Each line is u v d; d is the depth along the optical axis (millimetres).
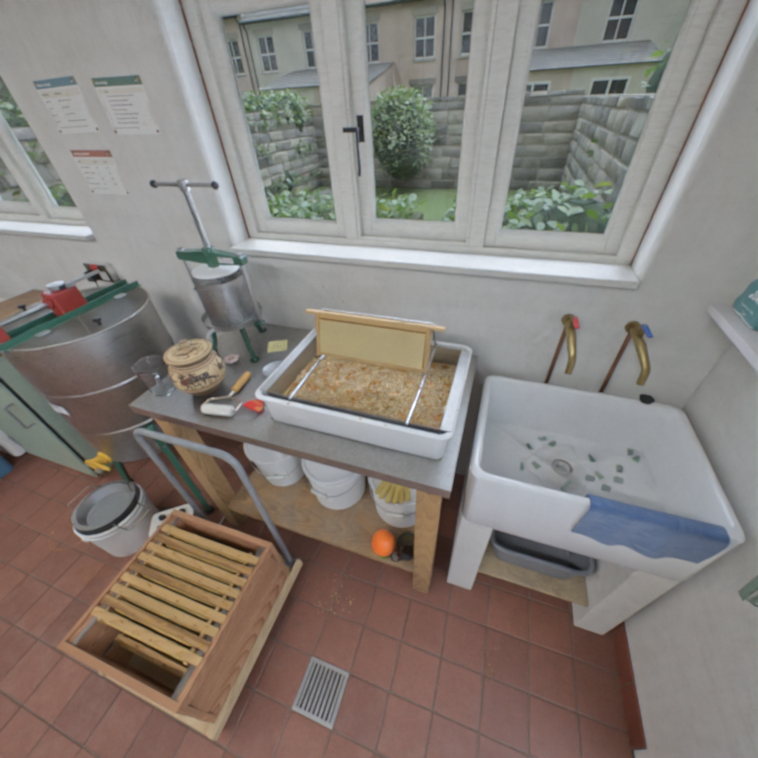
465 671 1221
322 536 1426
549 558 1336
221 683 1046
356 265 1187
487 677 1206
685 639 929
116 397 1280
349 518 1483
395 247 1210
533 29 791
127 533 1509
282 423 1024
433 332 991
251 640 1194
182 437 1240
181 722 1150
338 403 1004
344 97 976
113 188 1313
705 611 878
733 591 805
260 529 1666
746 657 742
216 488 1463
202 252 1106
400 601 1400
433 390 1025
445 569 1489
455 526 1637
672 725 919
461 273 1055
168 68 980
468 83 892
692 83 750
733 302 893
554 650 1258
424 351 946
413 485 861
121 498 1571
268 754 1083
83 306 1263
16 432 1826
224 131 1146
